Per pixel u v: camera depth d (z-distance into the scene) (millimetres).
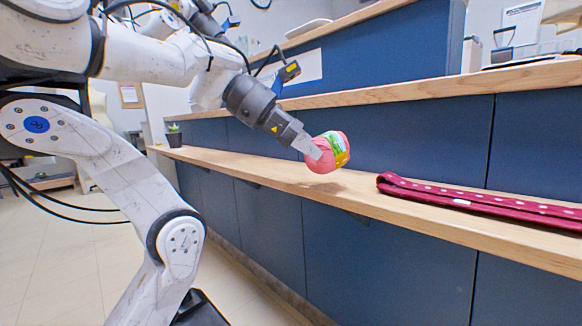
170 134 1463
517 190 414
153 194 544
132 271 1375
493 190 438
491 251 293
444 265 529
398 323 648
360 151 634
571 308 391
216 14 2119
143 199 530
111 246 1678
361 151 632
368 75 577
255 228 1155
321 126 719
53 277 1364
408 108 522
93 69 268
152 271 579
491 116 421
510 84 374
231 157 1005
